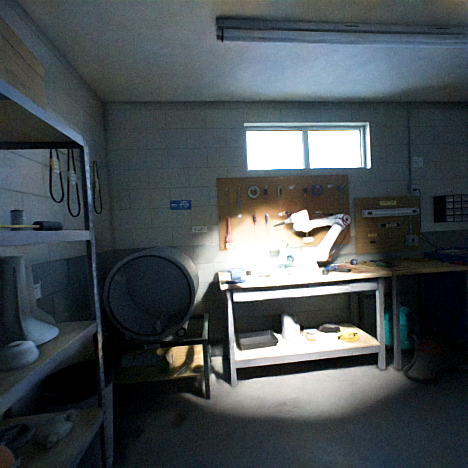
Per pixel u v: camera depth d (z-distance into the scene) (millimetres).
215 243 2781
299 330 2592
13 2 1446
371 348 2378
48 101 1709
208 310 2794
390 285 3009
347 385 2181
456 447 1543
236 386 2244
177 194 2725
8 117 949
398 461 1471
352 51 2050
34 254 1492
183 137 2714
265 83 2446
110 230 2637
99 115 2515
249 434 1716
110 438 1514
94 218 2288
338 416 1834
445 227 3063
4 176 1307
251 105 2779
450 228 3070
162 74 2225
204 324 2401
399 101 2950
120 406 2065
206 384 2086
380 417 1805
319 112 2861
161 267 2599
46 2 1499
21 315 989
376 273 2289
